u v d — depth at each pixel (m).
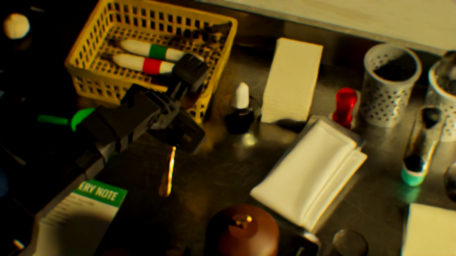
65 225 1.585
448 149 1.733
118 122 1.256
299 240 1.352
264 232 1.364
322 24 1.801
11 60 1.797
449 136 1.730
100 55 1.852
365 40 1.783
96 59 1.850
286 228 1.602
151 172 1.670
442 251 1.576
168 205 1.624
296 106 1.701
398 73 1.759
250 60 1.865
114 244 1.566
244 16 1.825
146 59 1.806
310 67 1.750
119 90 1.738
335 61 1.854
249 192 1.650
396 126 1.765
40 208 1.178
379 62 1.749
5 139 1.706
